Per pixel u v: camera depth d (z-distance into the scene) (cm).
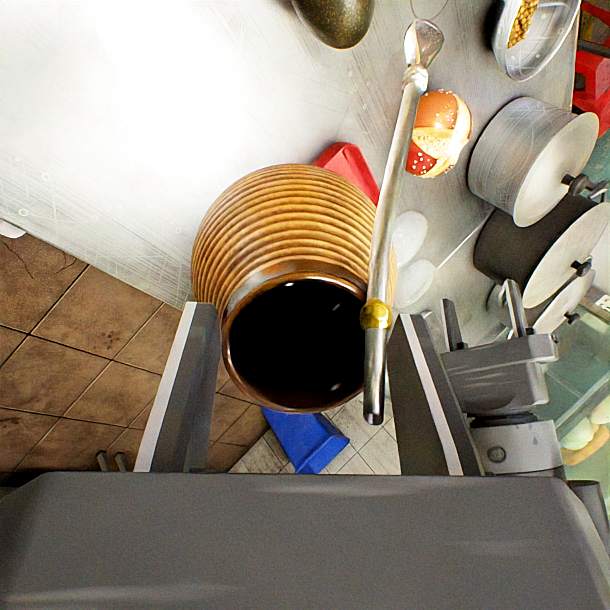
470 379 41.8
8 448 152.7
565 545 7.0
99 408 166.7
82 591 5.8
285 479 7.2
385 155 50.5
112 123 31.6
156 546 6.3
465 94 52.0
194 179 38.2
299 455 217.2
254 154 40.1
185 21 30.2
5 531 6.6
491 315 109.8
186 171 37.3
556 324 98.3
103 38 28.1
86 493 6.7
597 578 6.7
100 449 182.1
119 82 30.2
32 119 28.6
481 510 7.3
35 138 29.4
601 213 70.6
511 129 55.9
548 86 61.1
